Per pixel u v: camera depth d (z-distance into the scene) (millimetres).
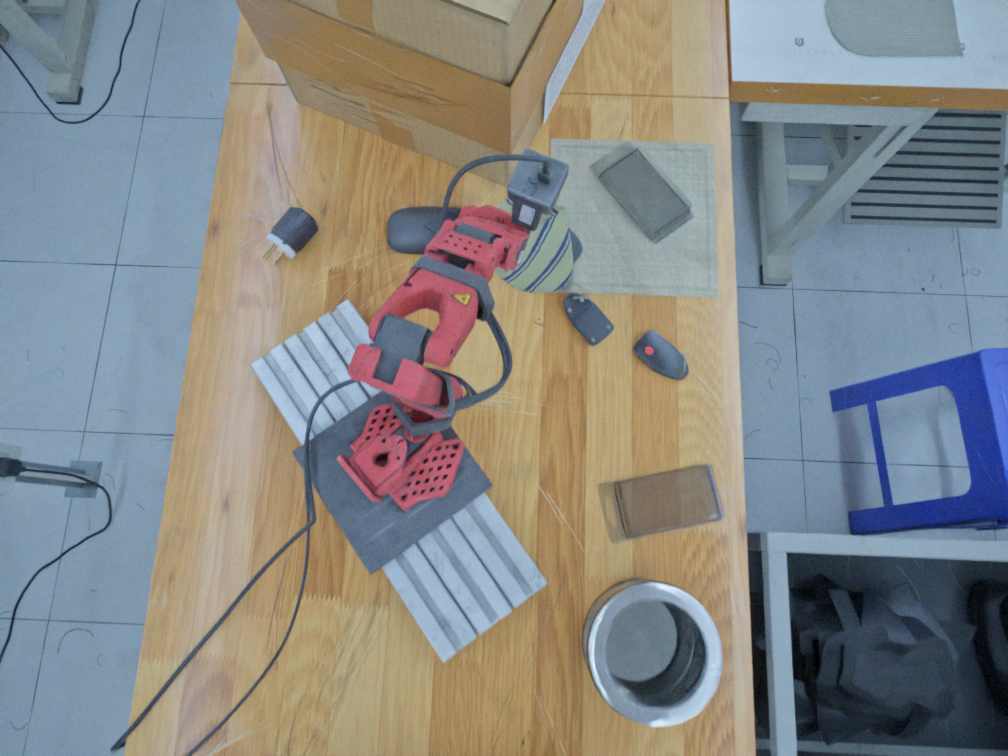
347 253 780
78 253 1604
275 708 668
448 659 677
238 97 830
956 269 1576
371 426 669
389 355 450
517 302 764
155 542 1446
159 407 1515
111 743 1355
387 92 702
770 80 829
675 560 697
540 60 663
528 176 577
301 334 722
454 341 454
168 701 670
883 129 1058
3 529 1455
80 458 1489
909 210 1536
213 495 717
